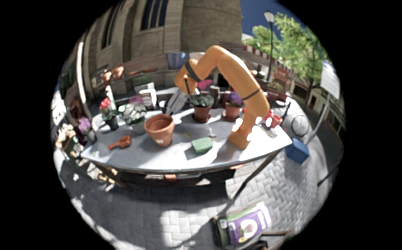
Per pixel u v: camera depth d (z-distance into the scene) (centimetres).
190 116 69.0
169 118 45.1
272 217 45.9
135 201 69.1
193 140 49.2
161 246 25.2
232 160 39.2
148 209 65.7
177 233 46.8
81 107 33.5
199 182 82.3
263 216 38.1
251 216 42.7
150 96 69.0
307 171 78.9
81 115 34.3
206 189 96.7
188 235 45.7
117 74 45.9
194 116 68.4
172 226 53.7
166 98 80.6
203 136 52.0
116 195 64.6
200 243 36.2
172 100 48.1
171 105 48.5
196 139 49.9
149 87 367.3
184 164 37.2
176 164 36.9
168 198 83.3
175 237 41.3
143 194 80.7
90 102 332.7
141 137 48.3
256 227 30.6
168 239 37.1
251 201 76.6
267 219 33.7
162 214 64.7
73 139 39.8
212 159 39.8
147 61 56.5
